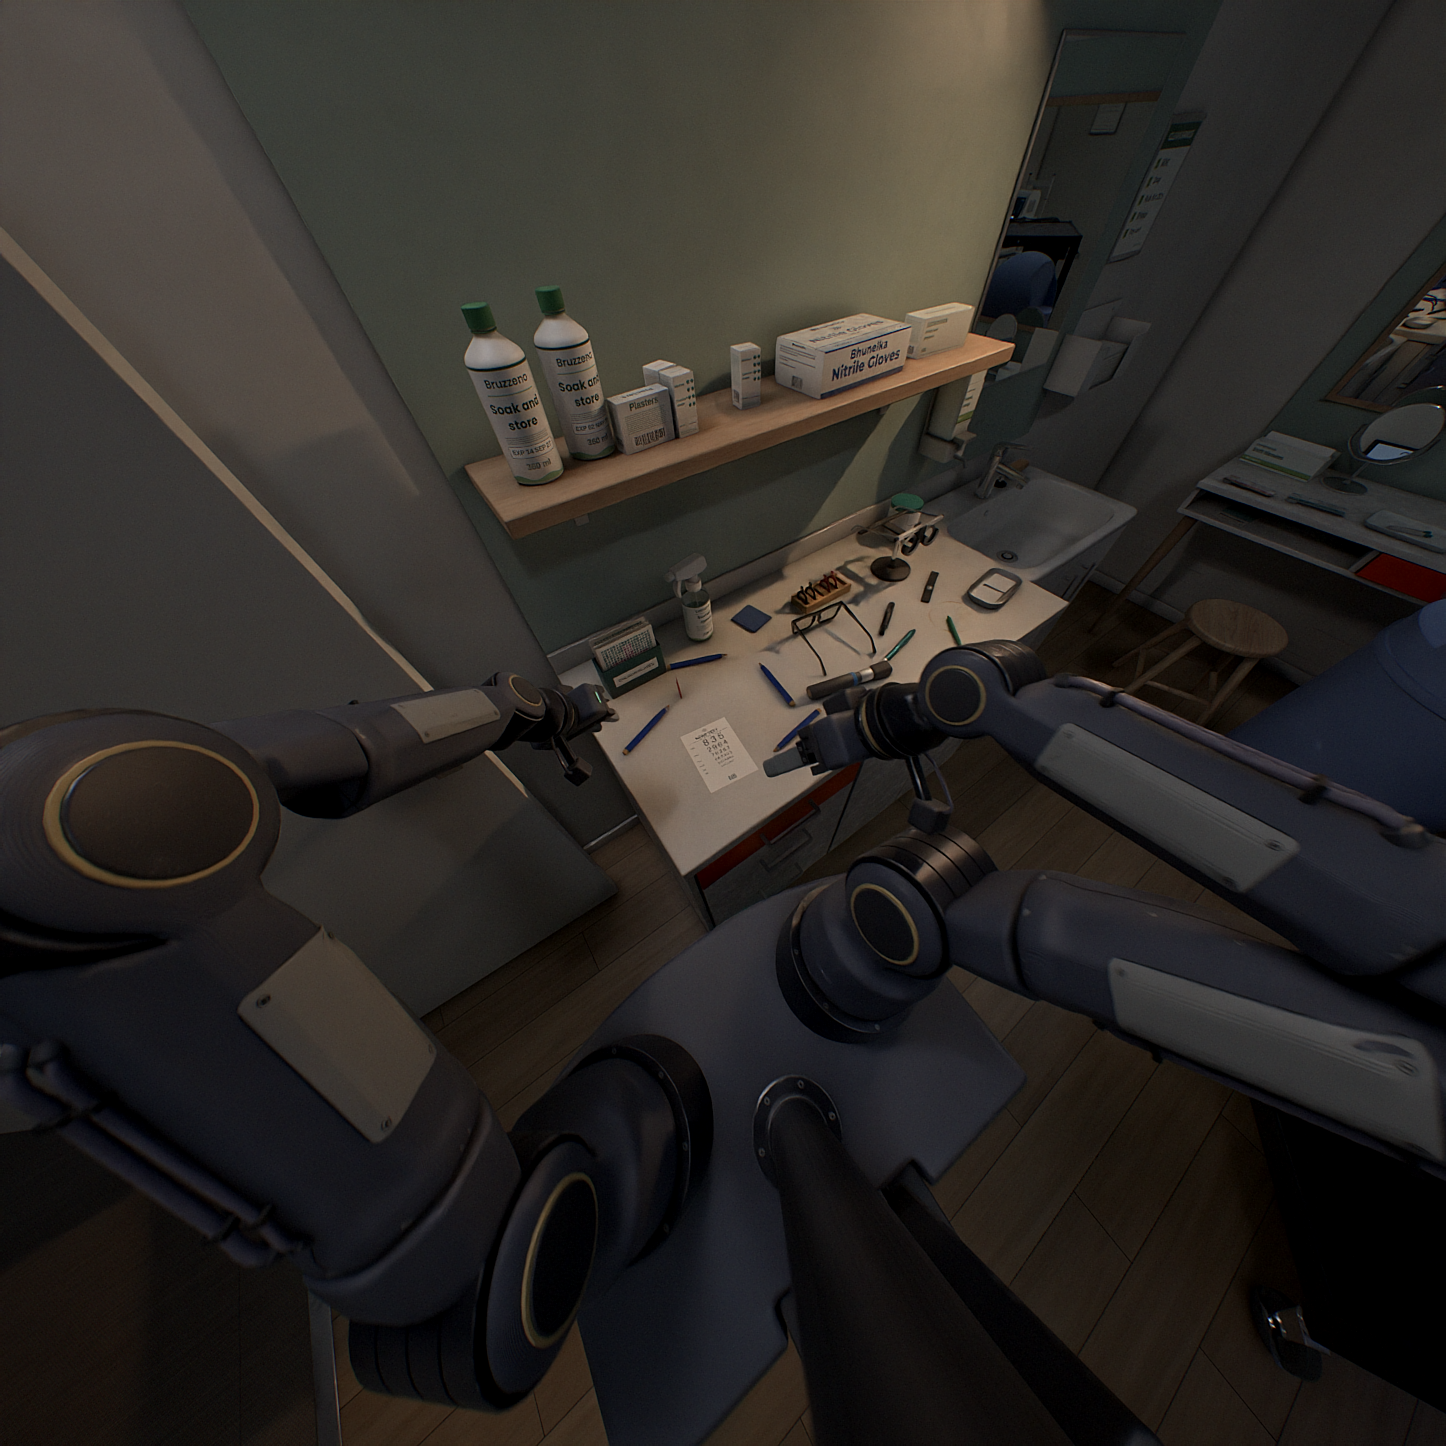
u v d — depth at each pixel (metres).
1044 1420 0.078
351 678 0.568
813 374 0.727
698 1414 0.344
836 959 0.427
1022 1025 1.271
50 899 0.144
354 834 0.735
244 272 0.442
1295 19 1.020
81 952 0.153
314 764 0.241
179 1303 1.015
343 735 0.262
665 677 0.969
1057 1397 0.185
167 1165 0.175
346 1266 0.211
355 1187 0.209
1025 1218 1.050
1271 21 0.984
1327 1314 0.835
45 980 0.151
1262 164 1.303
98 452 0.349
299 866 0.717
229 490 0.401
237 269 0.439
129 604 0.413
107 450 0.350
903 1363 0.090
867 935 0.394
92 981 0.157
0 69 0.329
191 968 0.173
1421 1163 0.193
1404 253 1.329
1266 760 0.210
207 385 0.473
